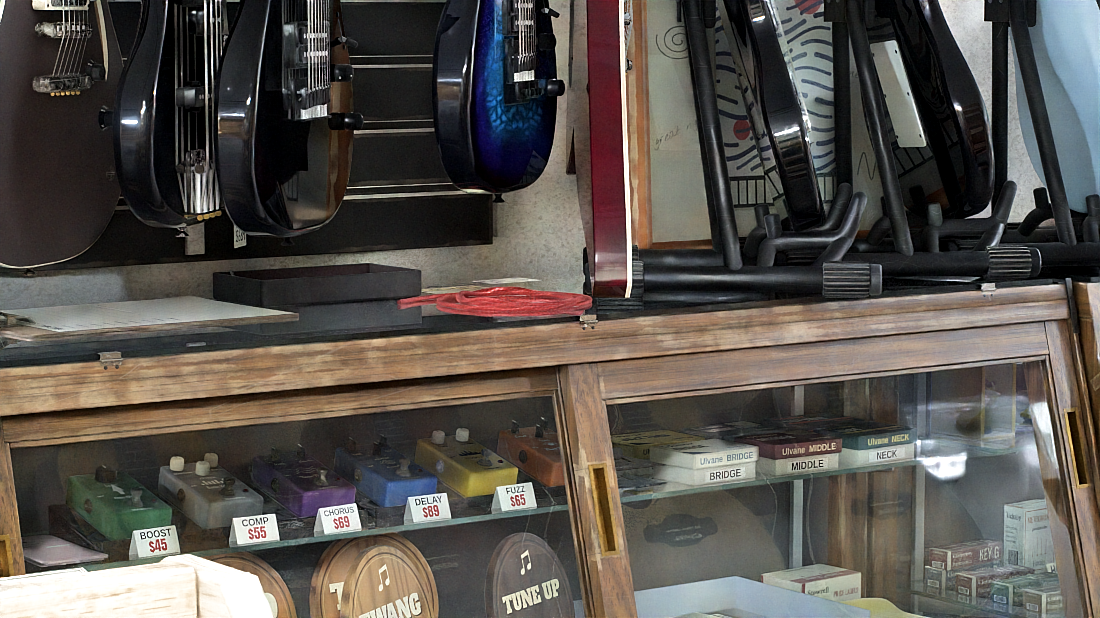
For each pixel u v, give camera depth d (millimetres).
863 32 3344
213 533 2960
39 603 826
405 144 3277
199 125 2722
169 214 2654
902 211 3318
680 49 3487
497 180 2921
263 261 3199
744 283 3128
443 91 2832
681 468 3319
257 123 2644
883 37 3386
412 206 3290
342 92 2901
